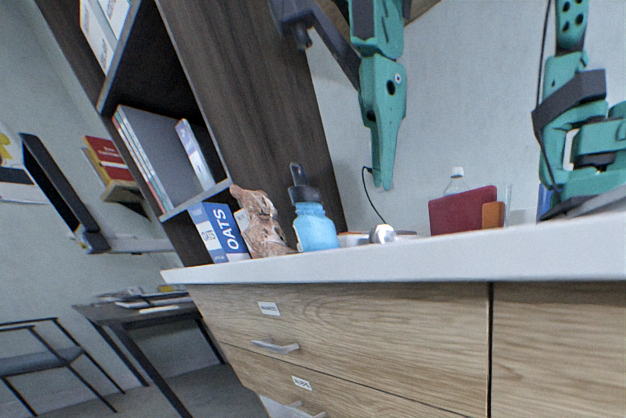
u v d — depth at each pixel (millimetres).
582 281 172
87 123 1877
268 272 334
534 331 207
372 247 220
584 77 215
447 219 488
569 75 218
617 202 177
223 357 2886
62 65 1654
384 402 387
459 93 611
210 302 597
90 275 2062
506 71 550
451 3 546
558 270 152
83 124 1881
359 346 352
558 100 225
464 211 460
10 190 1725
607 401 202
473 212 451
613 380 192
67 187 1131
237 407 1910
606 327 177
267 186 767
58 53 1606
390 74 251
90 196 1976
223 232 574
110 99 878
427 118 673
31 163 1149
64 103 1805
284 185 801
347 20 552
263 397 843
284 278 320
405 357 310
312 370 473
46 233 1869
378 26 232
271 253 414
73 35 879
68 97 1812
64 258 1951
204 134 1048
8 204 1735
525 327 209
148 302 1406
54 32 852
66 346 2053
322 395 501
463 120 632
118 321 1158
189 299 1556
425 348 284
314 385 499
